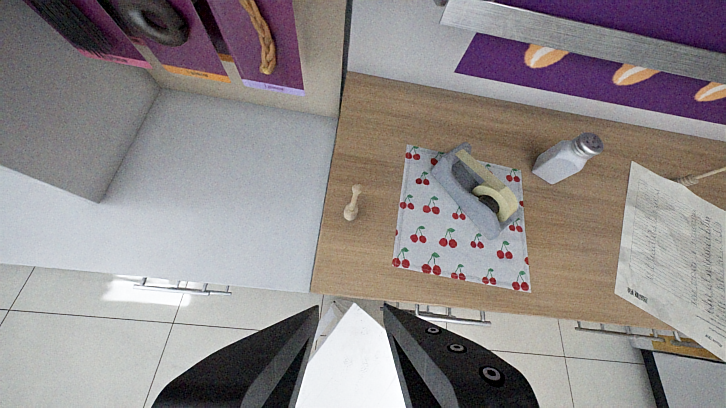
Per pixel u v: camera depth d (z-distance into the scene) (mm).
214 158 554
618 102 364
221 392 58
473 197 390
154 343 1019
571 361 1225
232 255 487
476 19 265
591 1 253
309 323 113
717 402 986
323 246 371
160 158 536
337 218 389
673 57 284
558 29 267
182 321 1059
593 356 1249
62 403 919
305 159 585
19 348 956
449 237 403
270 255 497
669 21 264
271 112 618
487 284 384
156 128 560
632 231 459
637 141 549
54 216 468
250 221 515
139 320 1039
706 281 443
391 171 434
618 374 1235
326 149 602
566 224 445
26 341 966
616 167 512
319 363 353
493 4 251
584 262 423
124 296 1062
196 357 1021
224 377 62
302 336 102
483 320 467
